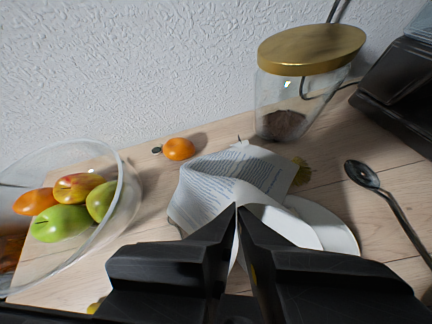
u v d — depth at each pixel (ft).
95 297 0.705
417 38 0.567
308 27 0.525
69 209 0.753
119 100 0.831
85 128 0.960
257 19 0.628
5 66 0.582
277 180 0.704
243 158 0.677
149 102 0.888
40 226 0.721
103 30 0.551
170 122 1.090
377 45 0.883
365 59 0.961
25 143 0.962
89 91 0.746
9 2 0.447
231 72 0.829
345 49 0.425
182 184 0.608
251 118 1.058
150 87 0.801
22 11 0.468
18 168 1.180
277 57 0.475
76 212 0.766
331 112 0.942
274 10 0.613
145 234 0.804
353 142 0.816
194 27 0.604
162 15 0.550
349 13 0.688
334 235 0.602
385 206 0.646
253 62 0.803
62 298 0.733
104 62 0.646
